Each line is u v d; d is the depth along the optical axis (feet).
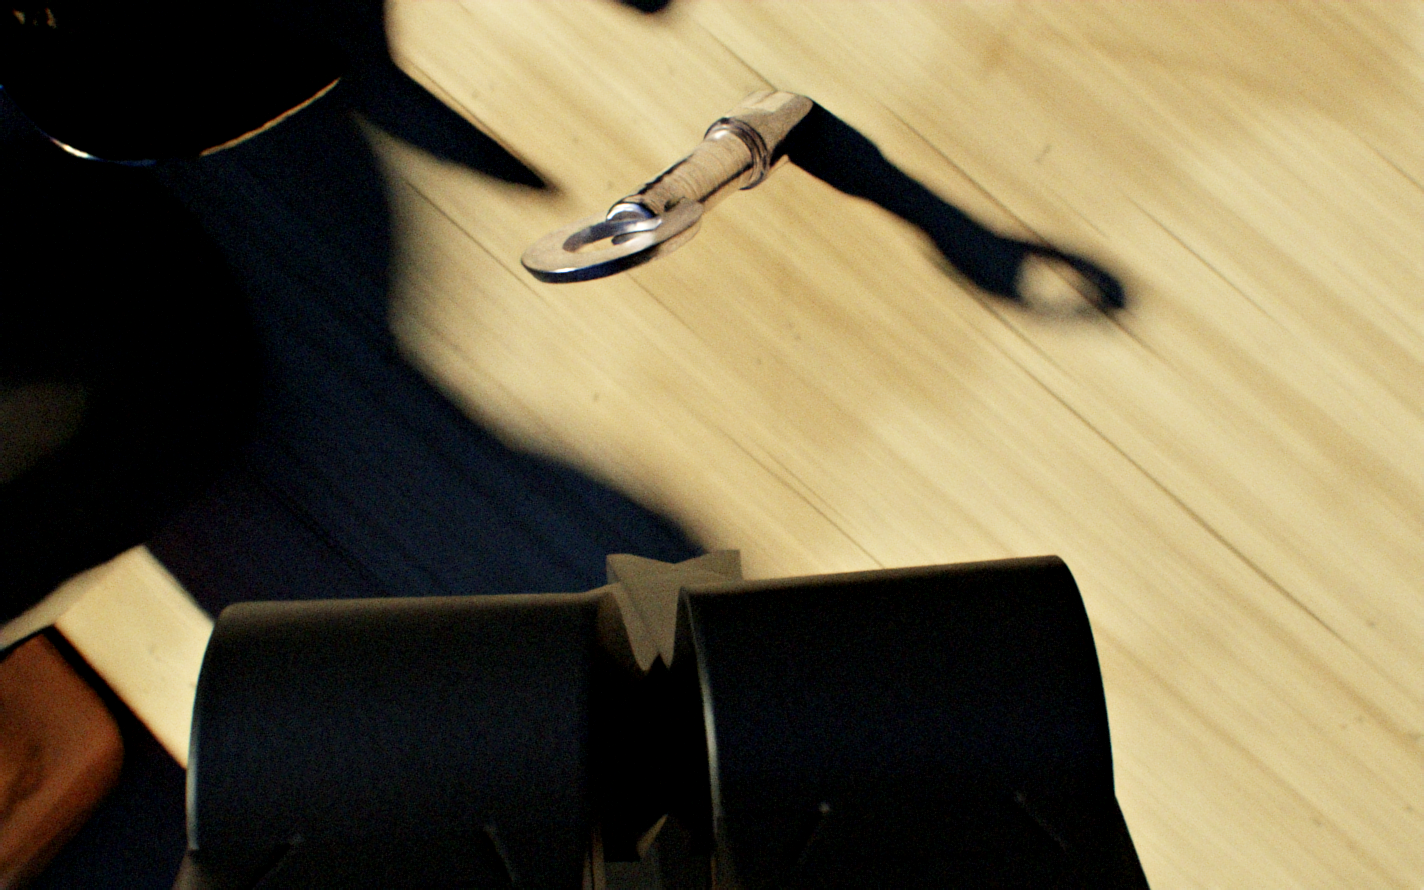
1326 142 1.174
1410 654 1.261
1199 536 1.289
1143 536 1.304
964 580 0.467
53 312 1.410
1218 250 1.221
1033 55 1.224
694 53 1.310
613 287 1.395
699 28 1.303
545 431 1.458
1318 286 1.205
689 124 1.329
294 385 1.533
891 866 0.427
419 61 1.393
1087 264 1.256
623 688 0.490
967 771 0.449
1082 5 1.202
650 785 0.521
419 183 1.427
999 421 1.316
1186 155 1.208
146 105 1.360
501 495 1.493
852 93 1.277
